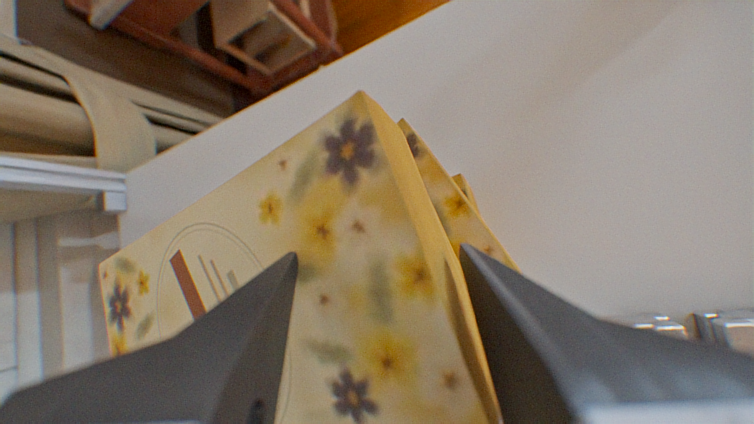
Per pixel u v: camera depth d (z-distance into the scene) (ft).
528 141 0.949
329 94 1.298
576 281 0.881
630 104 0.839
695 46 0.784
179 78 3.691
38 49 2.403
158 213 1.836
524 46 0.964
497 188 0.985
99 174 1.896
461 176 0.652
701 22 0.780
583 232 0.877
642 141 0.825
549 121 0.926
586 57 0.889
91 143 2.271
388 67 1.177
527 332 0.195
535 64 0.948
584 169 0.882
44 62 2.086
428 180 0.551
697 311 0.753
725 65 0.758
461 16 1.057
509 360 0.221
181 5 2.984
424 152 0.555
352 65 1.251
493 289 0.245
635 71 0.837
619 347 0.179
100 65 2.956
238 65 4.576
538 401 0.183
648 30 0.827
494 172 0.991
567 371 0.165
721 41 0.762
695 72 0.782
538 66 0.944
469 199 0.661
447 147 1.063
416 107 1.120
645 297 0.811
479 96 1.020
